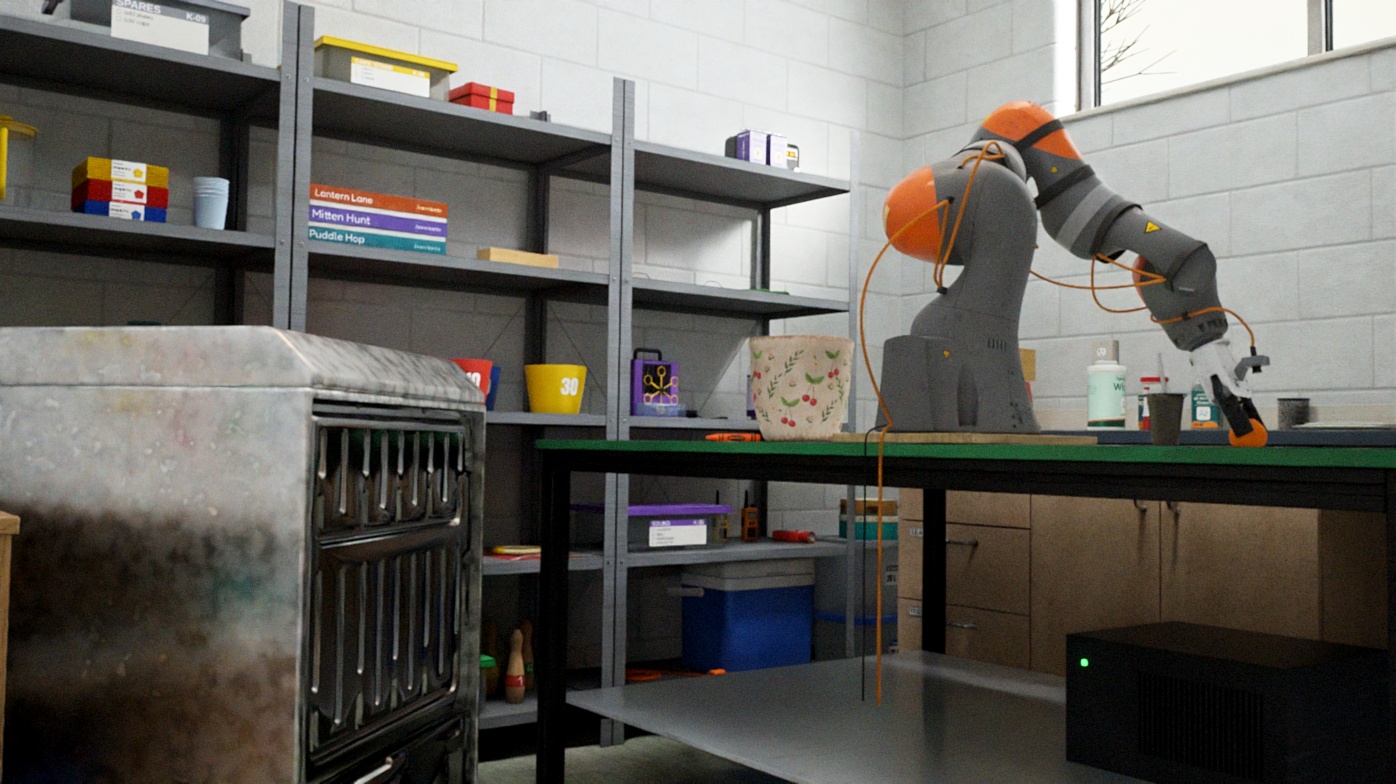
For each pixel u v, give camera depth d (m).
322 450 1.885
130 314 3.039
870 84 4.633
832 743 2.375
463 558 2.487
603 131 3.901
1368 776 2.088
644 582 3.945
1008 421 1.890
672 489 4.023
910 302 4.662
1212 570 3.034
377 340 3.425
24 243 2.880
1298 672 1.967
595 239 3.870
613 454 2.562
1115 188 3.978
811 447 2.051
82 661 1.862
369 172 3.425
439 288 3.515
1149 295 2.218
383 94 2.958
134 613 1.850
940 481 1.832
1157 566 3.152
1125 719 2.175
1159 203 3.855
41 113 2.932
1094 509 3.306
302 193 2.828
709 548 3.651
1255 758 1.980
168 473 1.850
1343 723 2.045
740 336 4.218
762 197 4.159
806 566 3.860
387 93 2.964
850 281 3.881
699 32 4.148
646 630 3.945
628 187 3.378
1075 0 4.251
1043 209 2.301
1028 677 3.099
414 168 3.510
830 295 4.476
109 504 1.867
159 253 3.060
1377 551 3.007
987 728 2.524
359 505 1.997
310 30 2.851
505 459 3.656
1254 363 2.126
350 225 3.005
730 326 4.190
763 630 3.749
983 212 1.922
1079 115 4.077
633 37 3.980
